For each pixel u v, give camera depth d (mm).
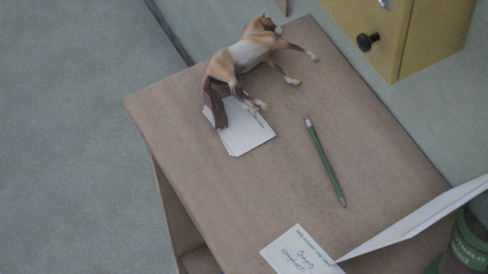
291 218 1207
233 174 1252
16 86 2372
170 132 1298
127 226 2110
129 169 2205
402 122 1289
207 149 1278
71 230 2109
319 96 1327
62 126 2289
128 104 1331
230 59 1302
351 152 1267
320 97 1326
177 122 1308
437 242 1179
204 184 1244
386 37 959
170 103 1329
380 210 1210
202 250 1826
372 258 1168
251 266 1167
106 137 2264
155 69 2389
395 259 1166
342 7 1030
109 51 2432
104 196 2161
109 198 2157
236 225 1204
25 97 2349
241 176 1250
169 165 1265
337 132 1288
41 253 2076
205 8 1992
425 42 973
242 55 1308
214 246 1187
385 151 1266
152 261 2054
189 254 1821
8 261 2067
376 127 1291
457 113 1123
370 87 1339
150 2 2462
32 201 2160
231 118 1305
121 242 2086
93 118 2301
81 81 2374
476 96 1060
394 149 1267
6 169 2217
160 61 2405
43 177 2200
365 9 976
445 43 1000
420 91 1191
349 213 1209
